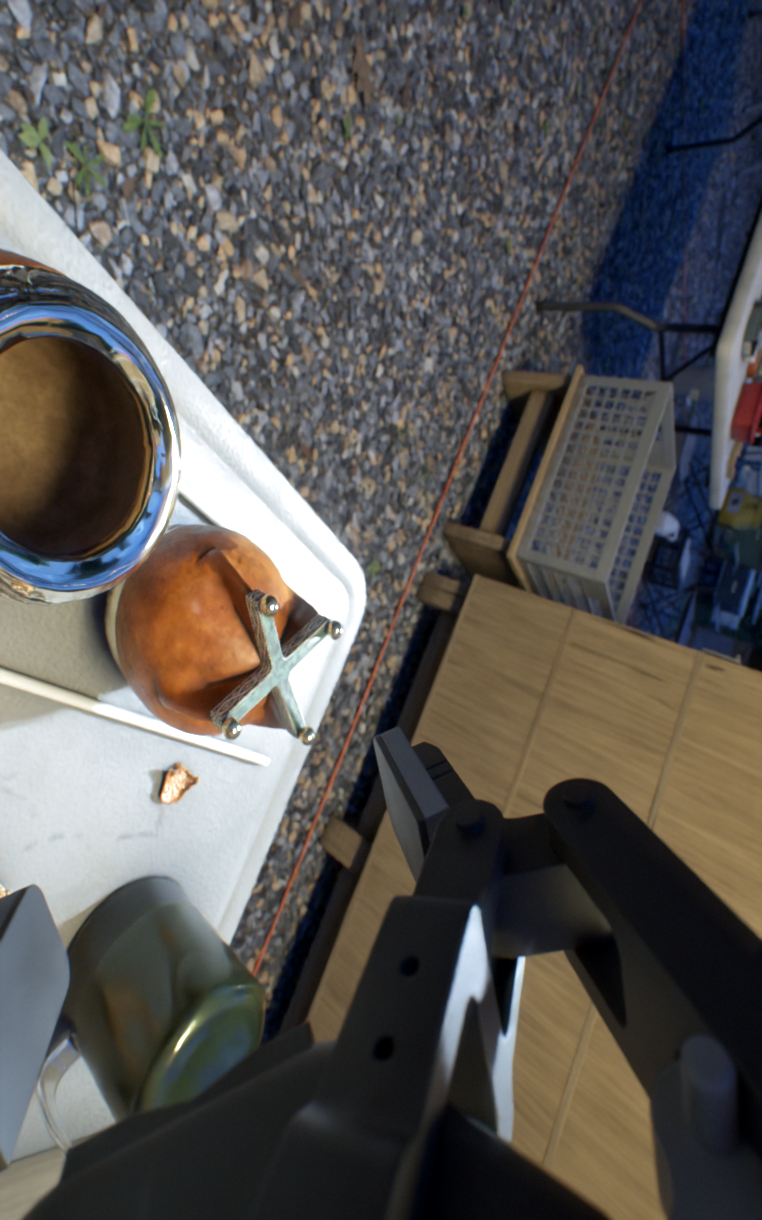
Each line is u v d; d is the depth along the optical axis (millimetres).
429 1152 52
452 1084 76
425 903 74
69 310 147
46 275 148
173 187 967
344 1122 52
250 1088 65
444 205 1560
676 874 74
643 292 3097
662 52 2544
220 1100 65
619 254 2678
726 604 6986
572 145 2055
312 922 1847
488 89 1583
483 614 1713
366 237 1352
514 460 1920
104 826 317
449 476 1904
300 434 1323
